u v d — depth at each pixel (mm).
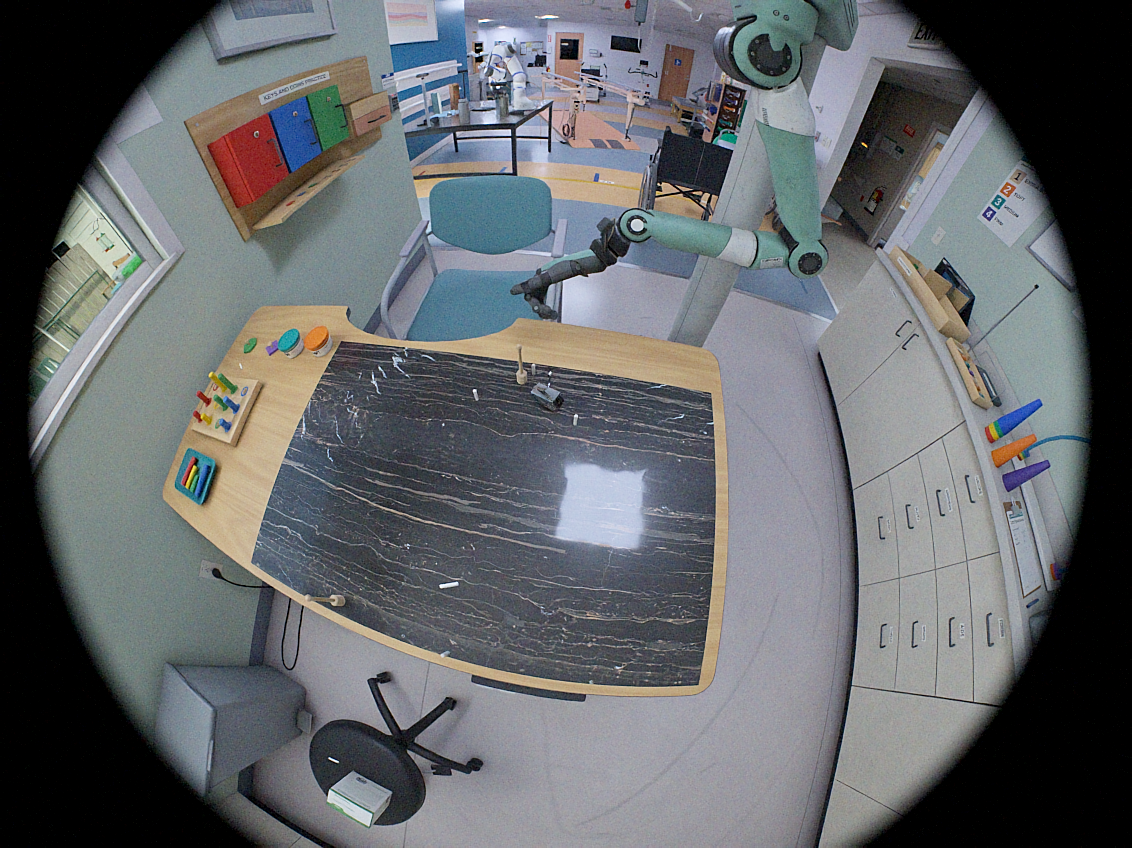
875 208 2799
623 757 801
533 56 7867
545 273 629
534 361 734
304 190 822
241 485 546
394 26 1565
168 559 499
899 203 2357
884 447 1078
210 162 440
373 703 854
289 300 1053
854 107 1251
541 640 464
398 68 2044
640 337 781
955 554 541
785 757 698
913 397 914
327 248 1194
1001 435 460
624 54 6109
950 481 650
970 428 570
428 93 2734
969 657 324
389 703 867
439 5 1885
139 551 393
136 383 417
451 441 635
